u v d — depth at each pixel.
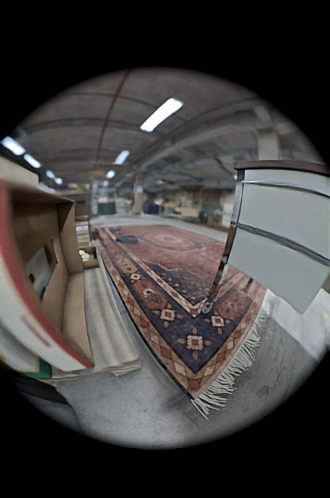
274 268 0.244
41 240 0.252
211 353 0.357
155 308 0.600
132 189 14.087
